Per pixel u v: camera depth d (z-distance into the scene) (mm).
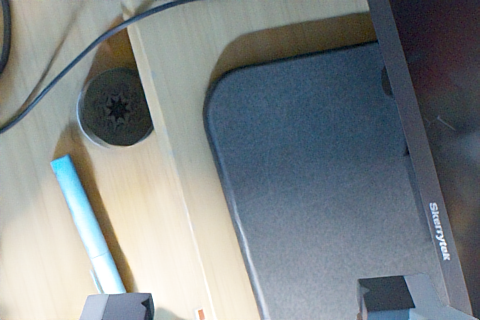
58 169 569
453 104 360
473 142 356
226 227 497
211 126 480
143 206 596
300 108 491
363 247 503
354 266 502
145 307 176
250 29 496
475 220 370
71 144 583
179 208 502
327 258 498
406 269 510
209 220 495
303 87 491
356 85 498
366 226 503
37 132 578
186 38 488
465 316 149
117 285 579
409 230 509
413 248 510
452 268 396
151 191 597
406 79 384
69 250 586
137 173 594
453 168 373
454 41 347
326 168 496
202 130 492
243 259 493
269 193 488
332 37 508
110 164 590
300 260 494
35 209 580
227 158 482
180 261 603
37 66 576
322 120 494
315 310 498
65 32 579
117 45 587
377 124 502
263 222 488
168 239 601
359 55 498
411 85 382
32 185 579
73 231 586
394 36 382
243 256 492
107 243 591
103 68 586
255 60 498
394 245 507
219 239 497
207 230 495
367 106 500
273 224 490
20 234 578
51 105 579
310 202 494
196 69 490
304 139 492
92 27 583
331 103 495
